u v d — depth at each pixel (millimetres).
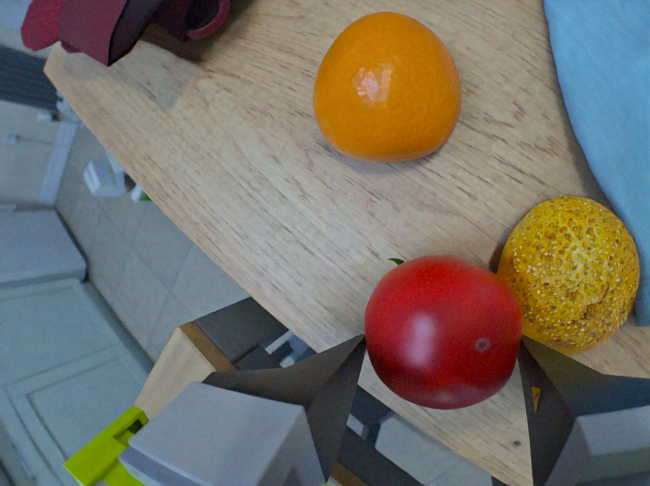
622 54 90
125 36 119
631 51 87
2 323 795
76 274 1317
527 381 84
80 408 811
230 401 70
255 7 168
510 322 86
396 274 107
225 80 178
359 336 123
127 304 1307
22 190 1279
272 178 171
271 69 167
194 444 56
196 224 191
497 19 125
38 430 617
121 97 214
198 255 1126
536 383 75
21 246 1080
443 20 134
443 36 136
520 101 127
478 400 86
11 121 1010
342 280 162
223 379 83
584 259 93
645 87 87
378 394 159
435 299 89
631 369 112
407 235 150
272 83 167
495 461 139
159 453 52
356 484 143
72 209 1451
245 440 57
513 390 136
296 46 161
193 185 190
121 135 214
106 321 1232
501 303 87
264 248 175
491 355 83
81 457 55
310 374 87
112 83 219
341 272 162
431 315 88
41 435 612
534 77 123
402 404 155
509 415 136
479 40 130
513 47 125
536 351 85
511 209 133
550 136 124
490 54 129
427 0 136
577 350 103
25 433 572
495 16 125
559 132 122
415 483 169
